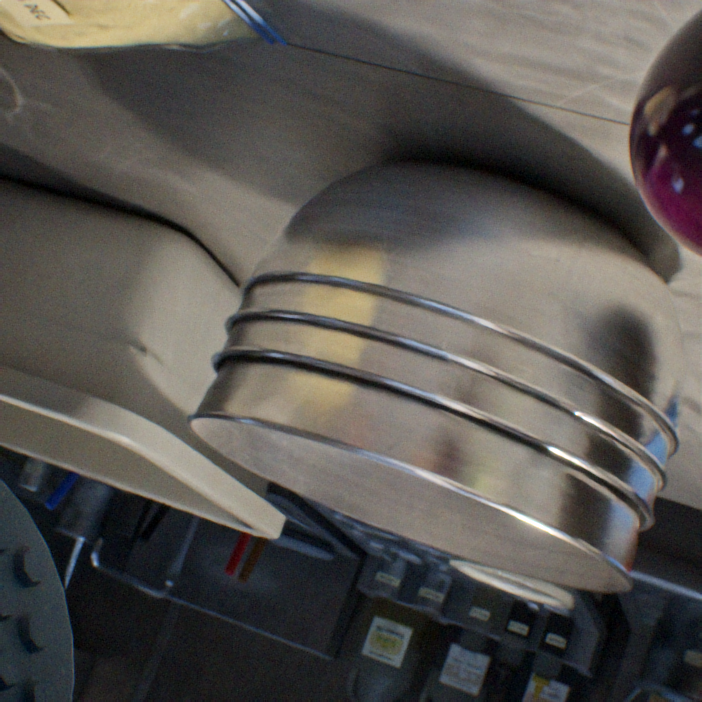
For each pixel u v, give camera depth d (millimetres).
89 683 4053
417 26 685
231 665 3979
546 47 658
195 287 1168
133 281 1136
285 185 977
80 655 3977
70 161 1111
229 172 995
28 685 103
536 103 717
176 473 1150
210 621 4029
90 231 1161
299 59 771
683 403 1124
